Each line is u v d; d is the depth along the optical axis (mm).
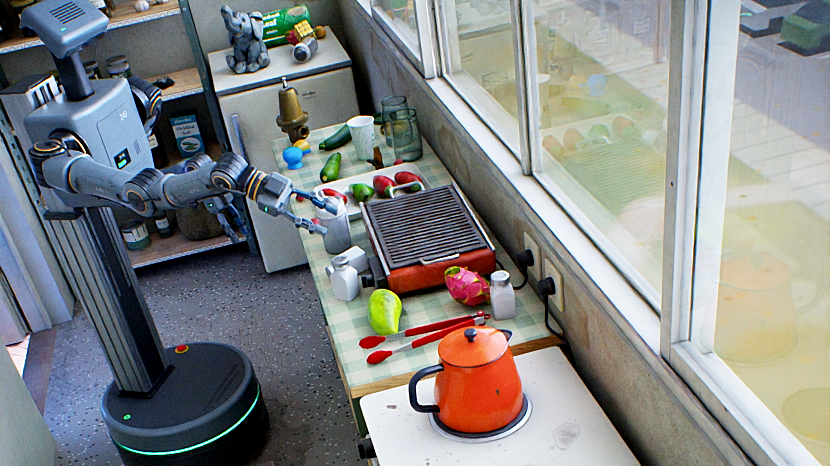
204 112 4074
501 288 1852
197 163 2631
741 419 1226
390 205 2223
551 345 1842
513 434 1617
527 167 2012
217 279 4094
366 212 2233
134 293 2851
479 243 2000
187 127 3942
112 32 3799
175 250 4144
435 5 2501
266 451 3067
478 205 2321
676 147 1191
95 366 3675
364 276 2012
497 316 1889
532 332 1843
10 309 3832
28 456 2964
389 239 2083
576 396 1672
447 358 1574
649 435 1529
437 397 1633
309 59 3593
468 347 1577
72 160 2207
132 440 2856
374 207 2223
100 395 3501
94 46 3816
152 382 2978
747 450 1219
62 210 2579
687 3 1075
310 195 1932
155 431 2817
